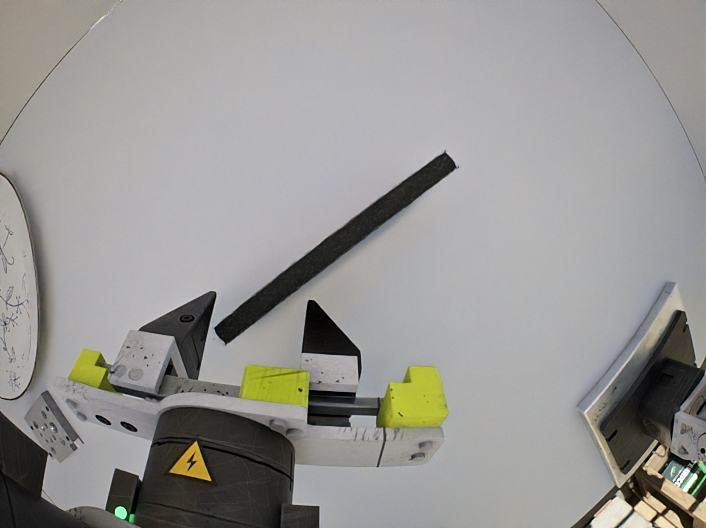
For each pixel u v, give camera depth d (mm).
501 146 269
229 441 93
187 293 261
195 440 89
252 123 257
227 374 265
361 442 113
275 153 259
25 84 213
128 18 241
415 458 121
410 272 270
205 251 260
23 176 242
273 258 263
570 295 279
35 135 241
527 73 268
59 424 243
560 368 282
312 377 128
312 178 262
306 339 158
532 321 278
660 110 280
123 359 116
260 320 265
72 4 183
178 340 142
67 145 246
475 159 268
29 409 240
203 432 92
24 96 225
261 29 253
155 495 74
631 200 280
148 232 256
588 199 276
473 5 261
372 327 270
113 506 73
